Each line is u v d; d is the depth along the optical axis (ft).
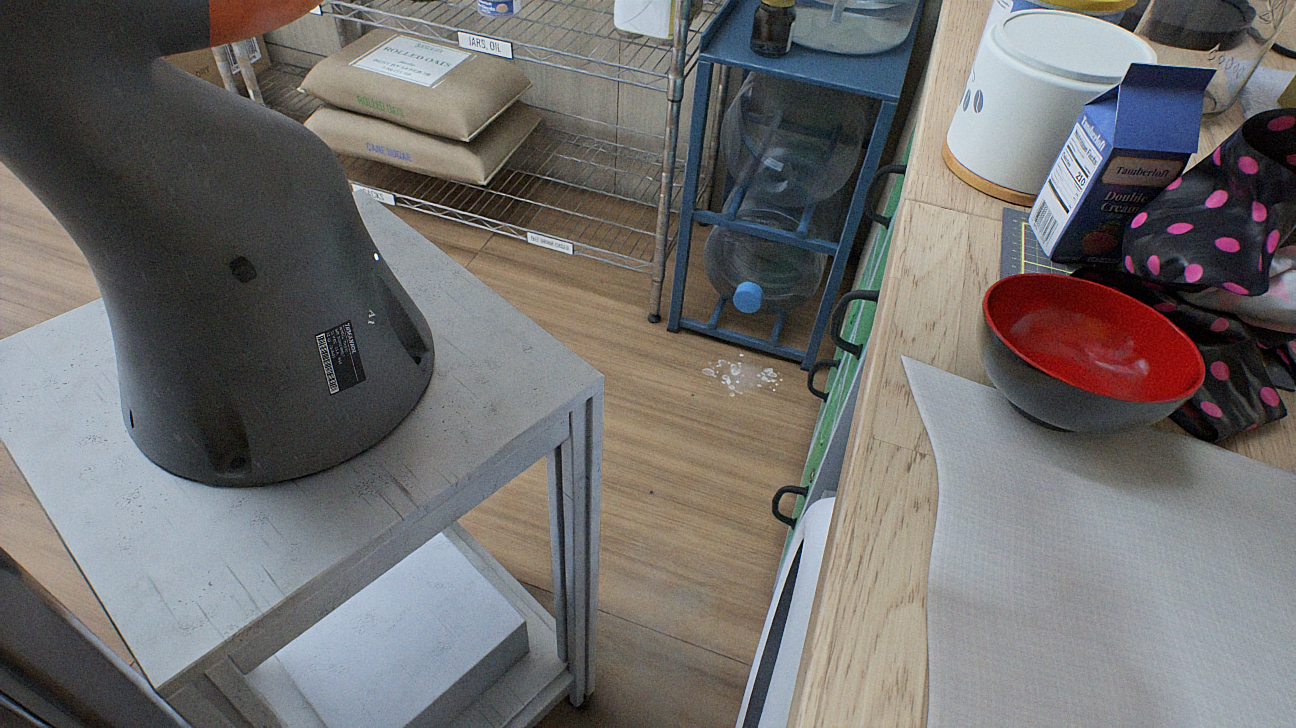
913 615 1.167
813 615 1.222
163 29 1.253
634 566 4.453
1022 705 1.080
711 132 6.173
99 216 1.398
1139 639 1.161
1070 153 1.730
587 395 2.149
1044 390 1.278
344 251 1.738
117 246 1.455
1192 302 1.589
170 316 1.580
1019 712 1.073
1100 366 1.496
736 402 5.382
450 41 4.812
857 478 1.338
